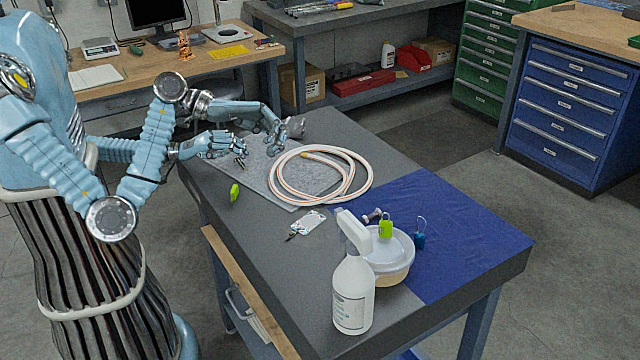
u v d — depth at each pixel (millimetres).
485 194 2776
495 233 1165
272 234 1176
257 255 1116
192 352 1669
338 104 3297
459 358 1428
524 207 2670
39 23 1028
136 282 1365
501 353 1903
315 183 1346
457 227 1185
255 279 1118
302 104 3031
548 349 1915
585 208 2654
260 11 2979
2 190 1096
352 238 812
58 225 1195
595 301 2112
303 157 1452
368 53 4003
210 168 1427
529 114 2834
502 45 3123
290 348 1218
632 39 2237
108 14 2784
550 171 2885
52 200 1128
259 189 1327
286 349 1216
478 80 3393
